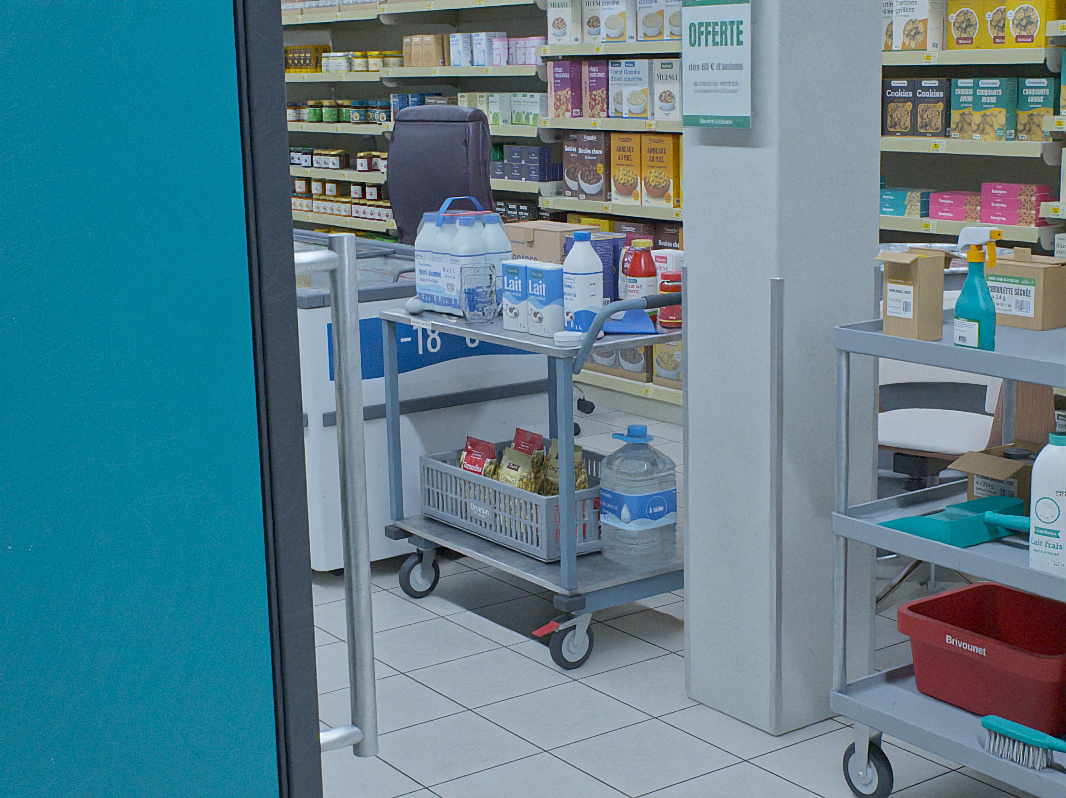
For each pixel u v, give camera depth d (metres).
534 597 4.664
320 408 4.672
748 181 3.500
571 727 3.754
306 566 1.359
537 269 4.033
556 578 4.099
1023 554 3.040
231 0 1.250
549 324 4.025
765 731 3.693
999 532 3.133
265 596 1.340
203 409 1.285
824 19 3.439
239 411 1.303
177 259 1.255
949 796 3.361
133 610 1.277
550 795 3.411
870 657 3.803
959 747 3.059
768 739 3.661
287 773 1.384
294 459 1.338
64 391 1.220
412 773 3.534
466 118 6.267
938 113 5.579
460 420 4.945
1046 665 3.059
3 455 1.202
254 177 1.286
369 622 1.411
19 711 1.237
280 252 1.305
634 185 6.851
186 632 1.305
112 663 1.273
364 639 1.410
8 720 1.233
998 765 2.989
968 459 3.336
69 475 1.232
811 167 3.479
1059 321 3.253
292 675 1.367
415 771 3.543
